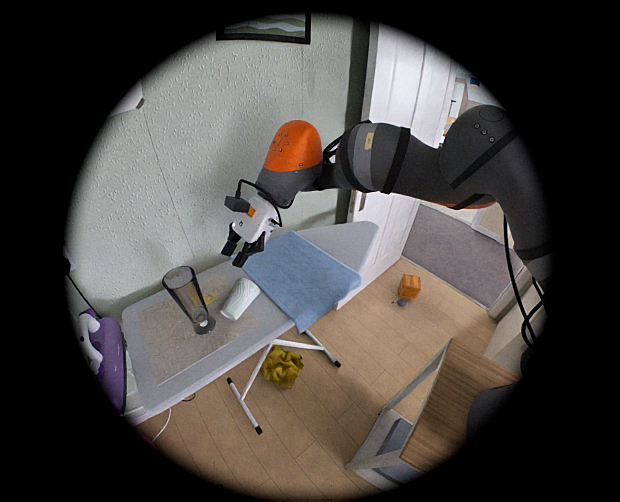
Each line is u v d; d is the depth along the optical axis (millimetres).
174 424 1058
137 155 519
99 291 615
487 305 1730
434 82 1017
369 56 700
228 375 1301
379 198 1230
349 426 1101
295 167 484
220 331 585
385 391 1243
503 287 1889
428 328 1575
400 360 1392
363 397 1219
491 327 1561
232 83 576
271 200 490
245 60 558
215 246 839
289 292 697
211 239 811
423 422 434
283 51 606
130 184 544
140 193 573
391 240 1737
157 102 483
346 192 1205
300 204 1022
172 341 554
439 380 505
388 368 1352
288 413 1150
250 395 1217
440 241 2440
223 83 561
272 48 581
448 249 2327
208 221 766
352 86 848
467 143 280
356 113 944
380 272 1964
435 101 1123
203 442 1007
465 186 331
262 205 513
